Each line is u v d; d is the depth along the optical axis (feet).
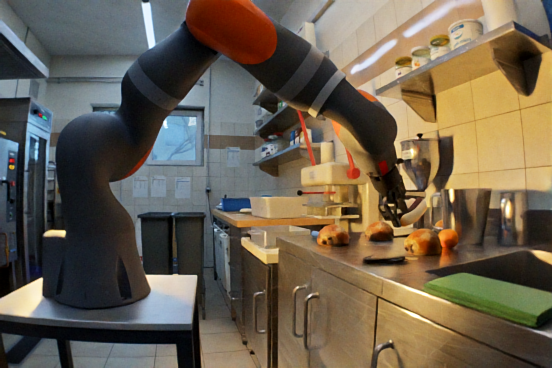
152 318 1.816
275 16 10.889
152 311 1.938
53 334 1.617
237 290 6.953
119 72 13.402
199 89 14.427
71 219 2.000
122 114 2.247
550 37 2.306
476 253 2.240
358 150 2.203
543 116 2.515
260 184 13.914
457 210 2.758
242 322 6.436
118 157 2.163
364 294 1.977
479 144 3.380
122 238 2.151
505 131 3.001
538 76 2.521
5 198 5.746
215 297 9.796
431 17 4.004
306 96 1.994
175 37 1.973
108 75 13.253
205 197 14.289
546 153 2.505
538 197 2.600
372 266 2.070
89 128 1.991
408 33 4.548
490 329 1.009
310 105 2.030
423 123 4.369
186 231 7.957
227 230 9.305
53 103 12.488
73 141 1.932
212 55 2.094
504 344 0.932
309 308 2.857
